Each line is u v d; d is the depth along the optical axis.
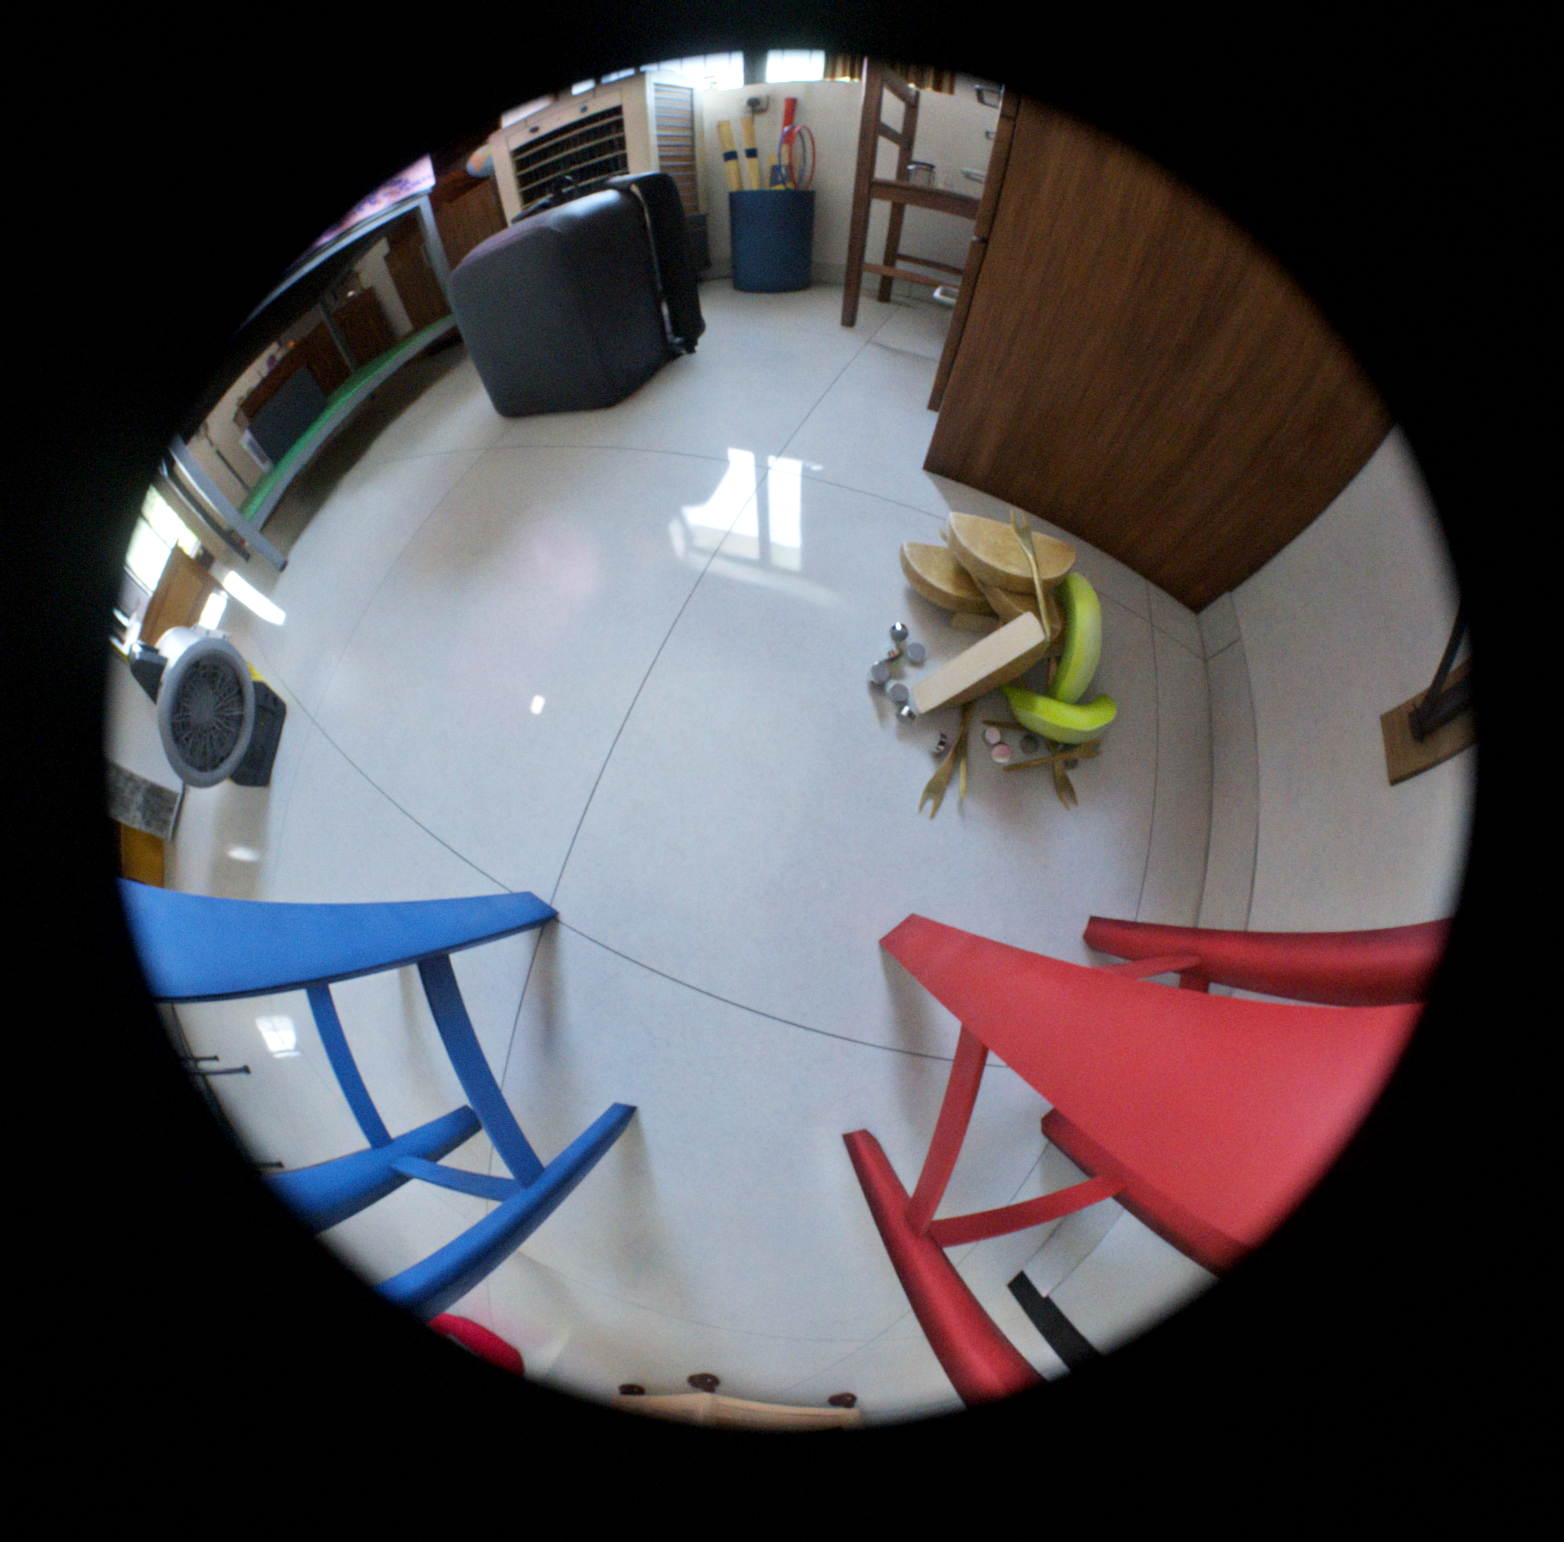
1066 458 0.392
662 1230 0.233
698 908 0.352
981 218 0.150
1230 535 0.320
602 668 0.416
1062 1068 0.100
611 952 0.337
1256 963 0.124
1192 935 0.198
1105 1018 0.105
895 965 0.341
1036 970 0.164
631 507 0.485
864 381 0.600
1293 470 0.163
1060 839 0.374
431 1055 0.279
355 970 0.110
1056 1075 0.099
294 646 0.434
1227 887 0.309
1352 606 0.143
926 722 0.406
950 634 0.436
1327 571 0.179
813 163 0.362
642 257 0.356
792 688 0.413
